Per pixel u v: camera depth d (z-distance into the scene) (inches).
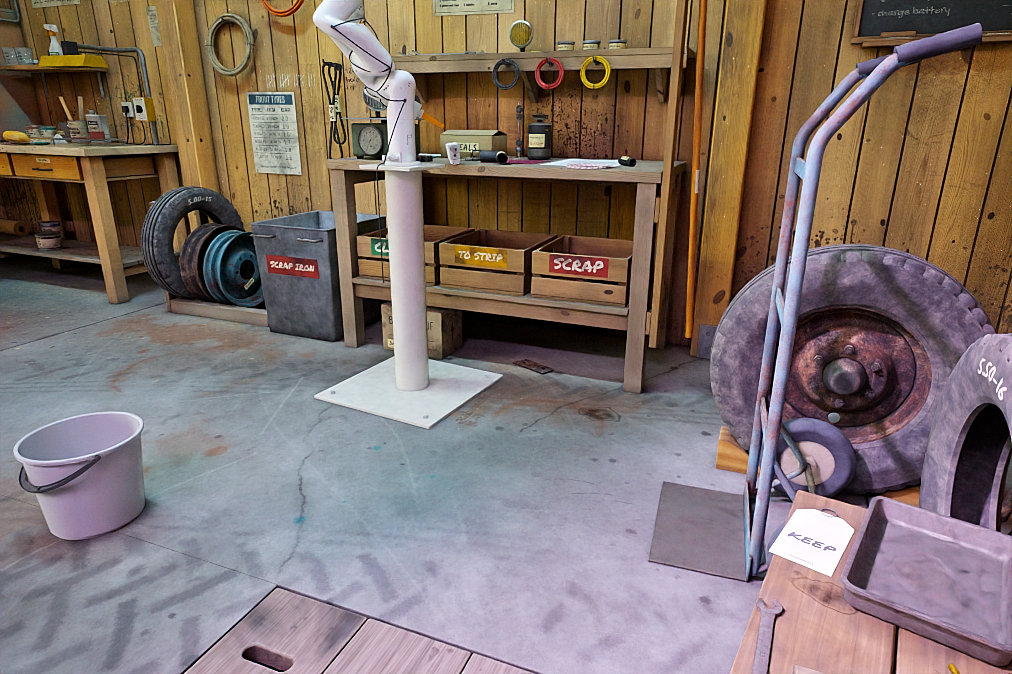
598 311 98.59
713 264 109.92
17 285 160.24
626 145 115.11
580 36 112.75
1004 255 98.80
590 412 93.60
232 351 116.86
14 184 181.28
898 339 69.20
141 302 146.80
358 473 77.24
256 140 145.23
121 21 150.36
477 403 96.33
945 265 102.01
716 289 110.94
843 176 103.70
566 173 94.27
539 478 76.44
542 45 115.62
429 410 92.80
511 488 74.33
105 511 65.04
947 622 30.39
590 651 51.83
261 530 66.59
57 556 62.71
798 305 51.41
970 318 63.27
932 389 67.17
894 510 37.66
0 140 161.67
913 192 100.77
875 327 69.77
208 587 58.60
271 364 110.89
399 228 91.34
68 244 165.56
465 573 60.49
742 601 57.35
